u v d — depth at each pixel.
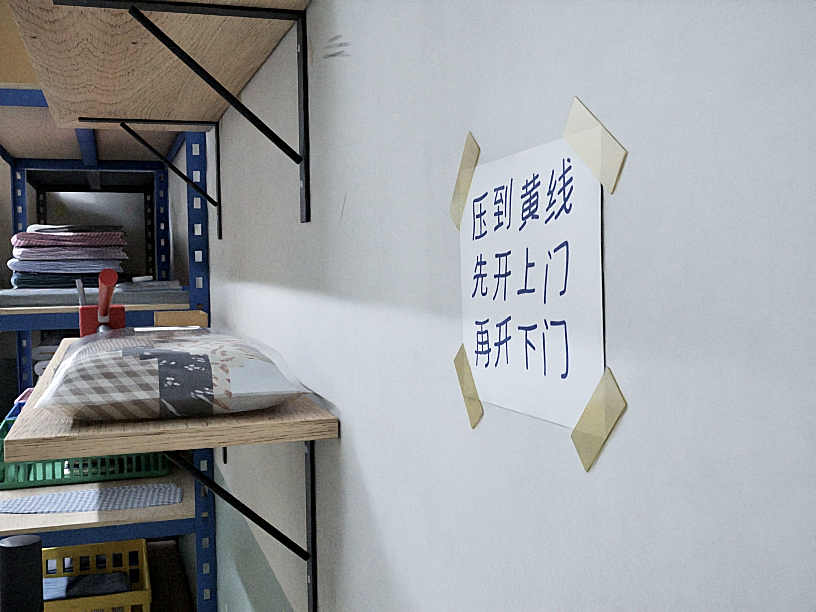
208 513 1.782
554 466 0.401
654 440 0.326
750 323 0.275
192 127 1.608
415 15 0.562
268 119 1.077
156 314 1.521
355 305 0.719
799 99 0.253
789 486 0.261
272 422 0.759
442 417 0.536
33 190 3.722
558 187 0.388
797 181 0.255
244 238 1.296
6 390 3.726
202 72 0.841
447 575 0.536
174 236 2.672
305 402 0.858
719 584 0.293
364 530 0.713
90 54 1.030
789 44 0.256
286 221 0.987
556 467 0.399
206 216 1.754
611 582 0.358
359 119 0.692
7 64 1.687
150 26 0.826
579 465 0.379
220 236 1.554
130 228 3.842
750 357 0.276
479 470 0.484
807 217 0.252
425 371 0.563
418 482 0.582
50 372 1.116
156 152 1.524
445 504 0.535
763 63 0.267
